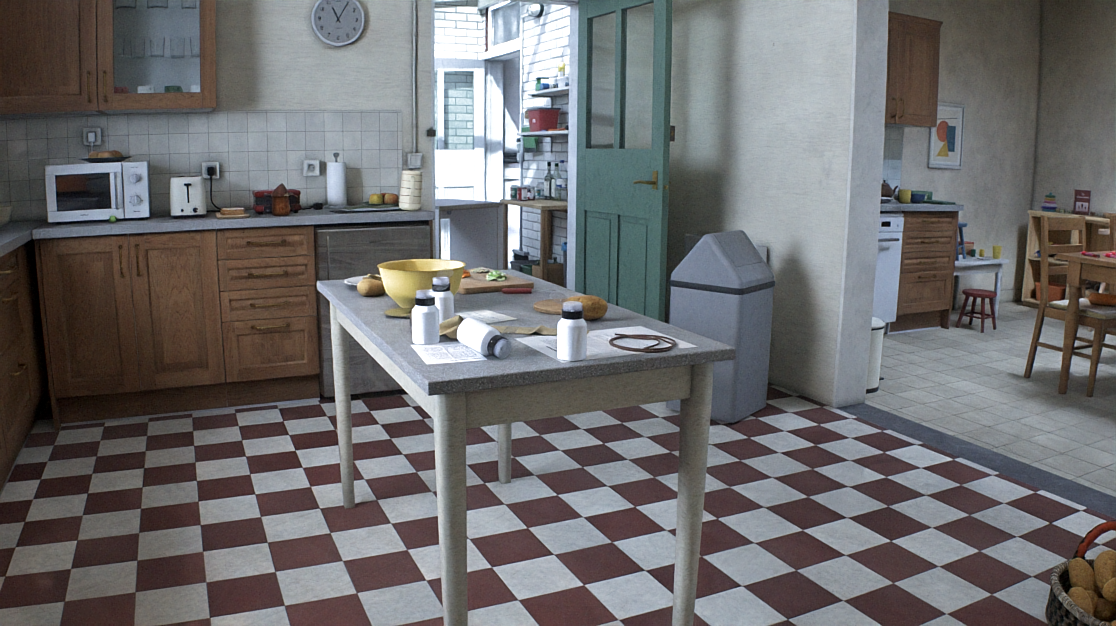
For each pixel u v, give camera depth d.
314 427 3.583
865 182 3.749
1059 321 6.092
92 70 3.430
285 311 3.774
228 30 3.949
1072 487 2.895
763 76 4.207
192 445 3.314
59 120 3.675
